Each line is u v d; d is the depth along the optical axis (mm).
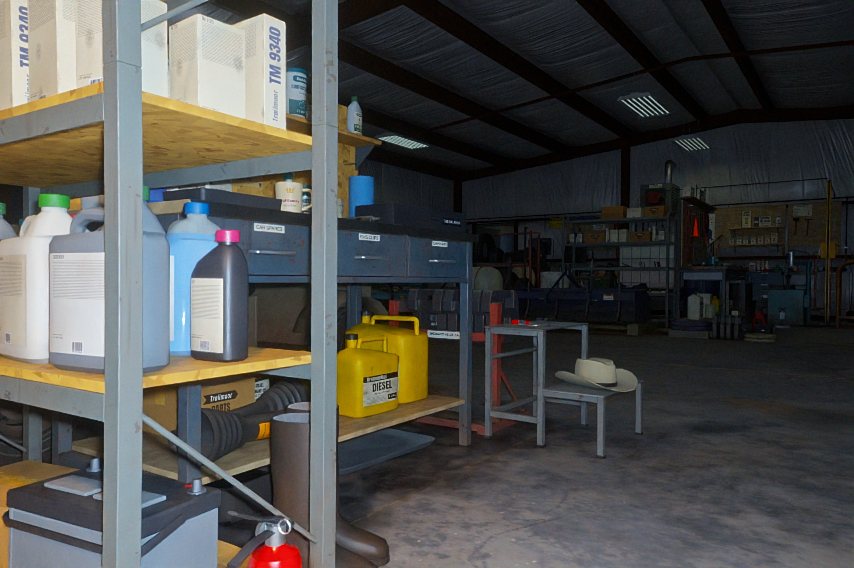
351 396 2324
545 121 12822
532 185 15999
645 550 1685
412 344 2609
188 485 1139
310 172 2816
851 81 10802
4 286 1138
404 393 2587
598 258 15103
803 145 12747
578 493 2122
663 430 3027
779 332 8950
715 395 3971
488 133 13325
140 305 901
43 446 2322
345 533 1588
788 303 10301
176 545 1040
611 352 6275
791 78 10733
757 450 2695
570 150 15228
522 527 1827
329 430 1225
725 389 4195
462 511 1947
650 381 4500
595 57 9668
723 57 9218
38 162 1452
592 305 9241
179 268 1190
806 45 8644
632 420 3234
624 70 10315
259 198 1764
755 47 9463
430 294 3399
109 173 884
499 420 3006
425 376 2696
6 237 1234
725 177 13527
